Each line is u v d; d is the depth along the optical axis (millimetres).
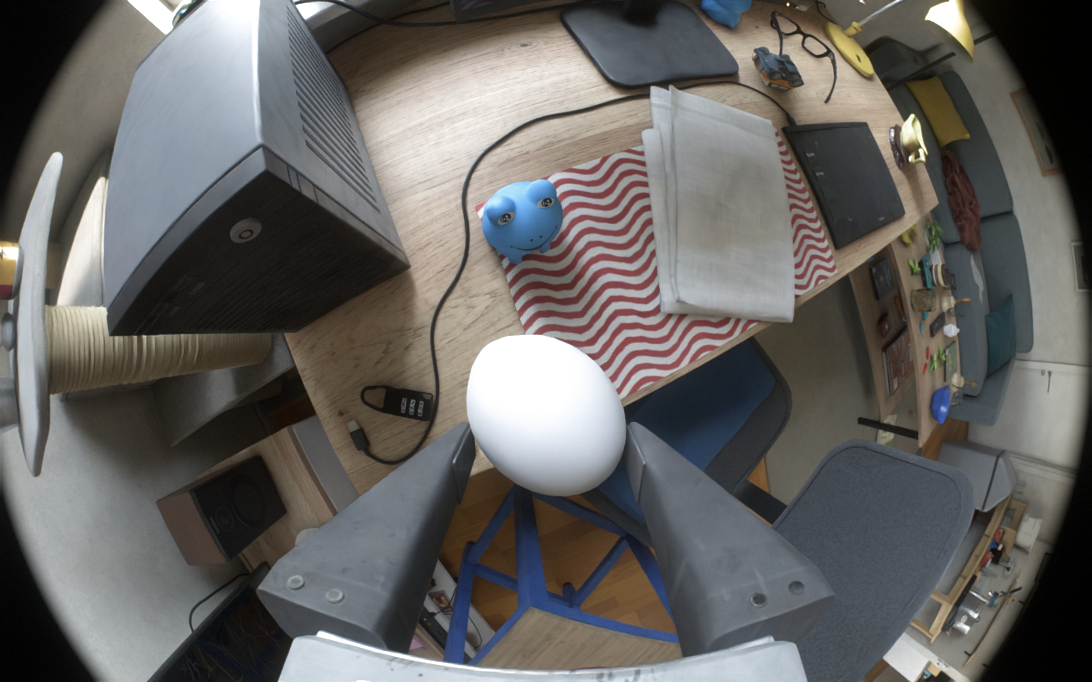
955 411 1044
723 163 368
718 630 55
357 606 60
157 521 403
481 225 361
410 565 81
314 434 684
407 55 345
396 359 360
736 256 372
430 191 356
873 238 402
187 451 605
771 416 677
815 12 388
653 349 377
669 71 357
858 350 1198
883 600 234
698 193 366
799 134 376
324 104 212
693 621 65
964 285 849
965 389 954
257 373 544
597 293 371
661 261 371
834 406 1194
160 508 350
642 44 353
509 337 164
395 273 340
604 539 1141
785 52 382
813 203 390
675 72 357
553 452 133
